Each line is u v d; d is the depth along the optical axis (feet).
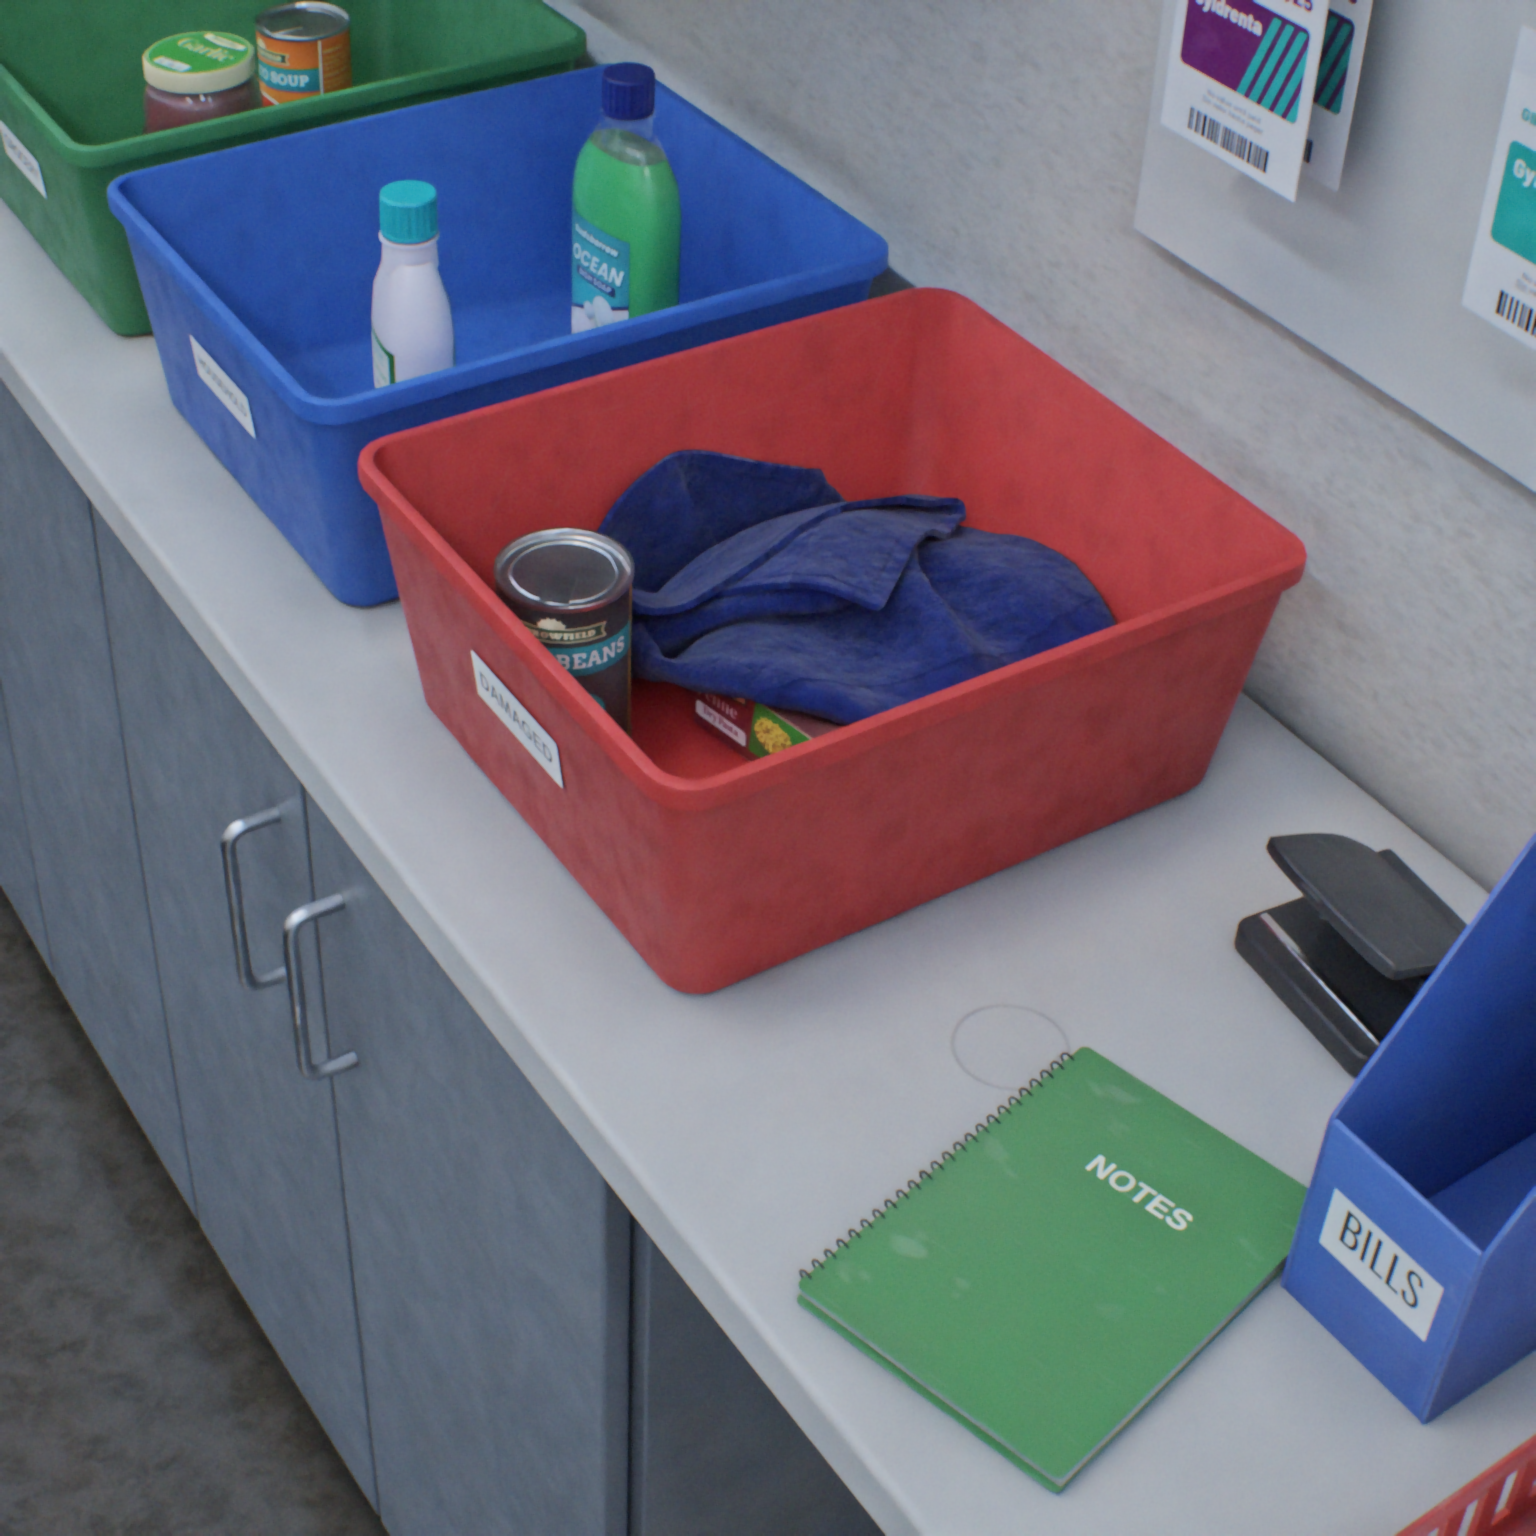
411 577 4.327
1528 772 4.194
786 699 4.334
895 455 5.012
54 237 5.756
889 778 3.912
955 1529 3.269
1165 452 4.442
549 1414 4.642
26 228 6.041
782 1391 3.526
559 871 4.267
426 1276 5.058
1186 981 4.126
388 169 5.458
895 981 4.095
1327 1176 3.438
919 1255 3.592
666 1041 3.962
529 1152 4.238
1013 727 4.018
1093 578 4.688
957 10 4.874
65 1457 6.766
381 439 4.338
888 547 4.569
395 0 6.551
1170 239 4.460
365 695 4.624
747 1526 4.823
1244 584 4.114
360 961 4.732
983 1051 3.978
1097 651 3.976
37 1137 7.696
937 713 3.833
